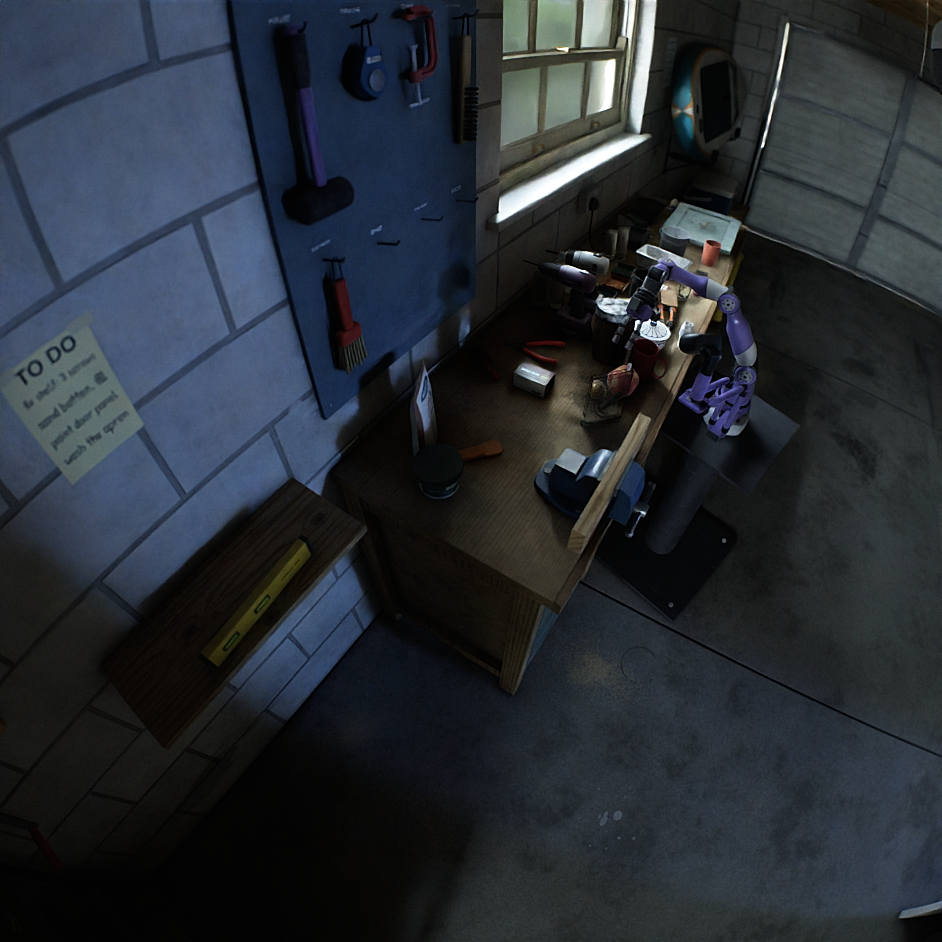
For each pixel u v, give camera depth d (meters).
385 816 1.355
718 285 1.222
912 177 3.032
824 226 3.893
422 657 1.737
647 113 2.122
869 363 2.949
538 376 1.361
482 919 1.126
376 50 0.678
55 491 0.600
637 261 1.942
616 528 2.087
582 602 1.877
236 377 0.840
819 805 1.252
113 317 0.591
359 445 1.258
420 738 1.536
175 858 1.179
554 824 1.333
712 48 2.349
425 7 0.713
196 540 0.902
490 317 1.618
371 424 1.289
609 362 1.453
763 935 0.959
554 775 1.444
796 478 2.267
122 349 0.624
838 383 2.785
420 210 1.049
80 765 0.768
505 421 1.311
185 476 0.823
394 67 0.781
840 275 3.874
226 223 0.686
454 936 1.087
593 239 2.075
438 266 1.207
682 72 2.047
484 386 1.405
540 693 1.640
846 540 2.003
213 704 1.140
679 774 1.412
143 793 0.982
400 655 1.741
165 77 0.484
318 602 1.421
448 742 1.528
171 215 0.600
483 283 1.476
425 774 1.453
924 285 3.527
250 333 0.826
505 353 1.507
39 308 0.491
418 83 0.806
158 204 0.575
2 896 0.409
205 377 0.780
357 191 0.867
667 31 1.888
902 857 0.992
